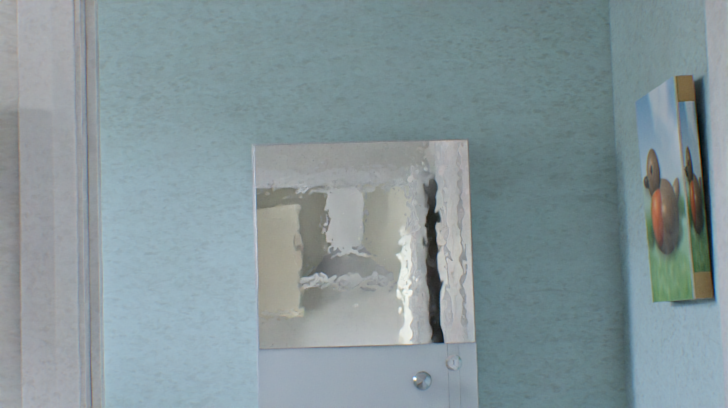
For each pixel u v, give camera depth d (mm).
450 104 2992
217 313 2936
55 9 1727
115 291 2930
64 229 1708
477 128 2990
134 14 2976
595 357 2964
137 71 2967
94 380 1749
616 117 2985
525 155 2991
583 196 2989
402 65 2993
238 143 2965
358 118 2980
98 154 1779
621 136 2945
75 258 1710
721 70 1706
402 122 2984
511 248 2974
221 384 2925
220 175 2958
